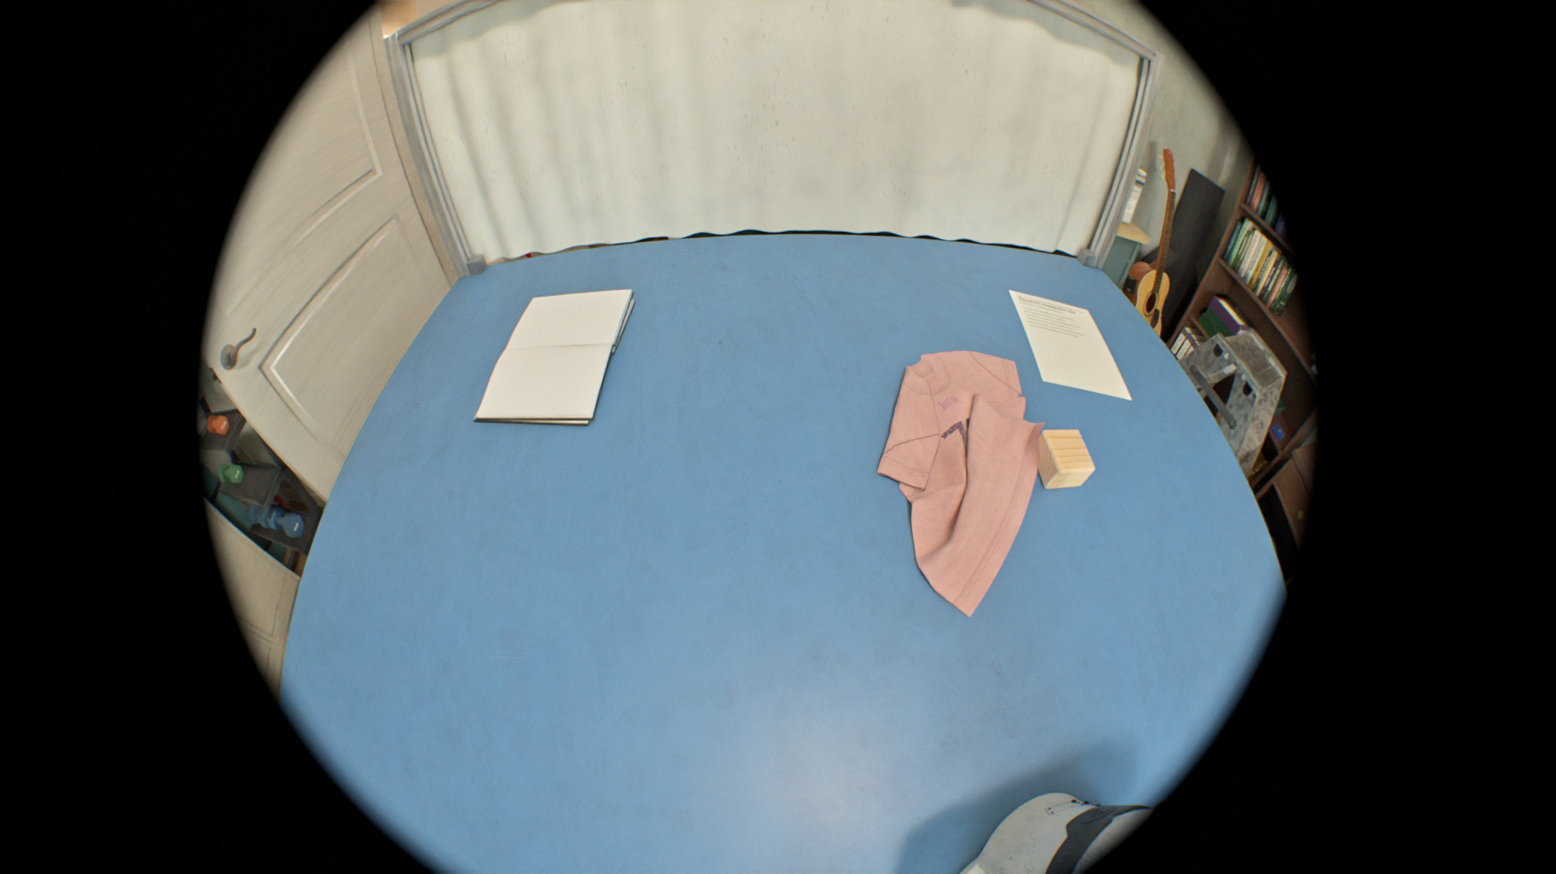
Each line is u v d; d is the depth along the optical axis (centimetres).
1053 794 24.8
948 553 43.2
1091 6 66.6
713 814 28.3
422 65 51.9
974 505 46.3
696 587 44.2
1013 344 69.3
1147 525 44.5
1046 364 65.8
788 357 67.0
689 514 50.0
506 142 72.8
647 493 51.8
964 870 21.4
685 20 57.8
